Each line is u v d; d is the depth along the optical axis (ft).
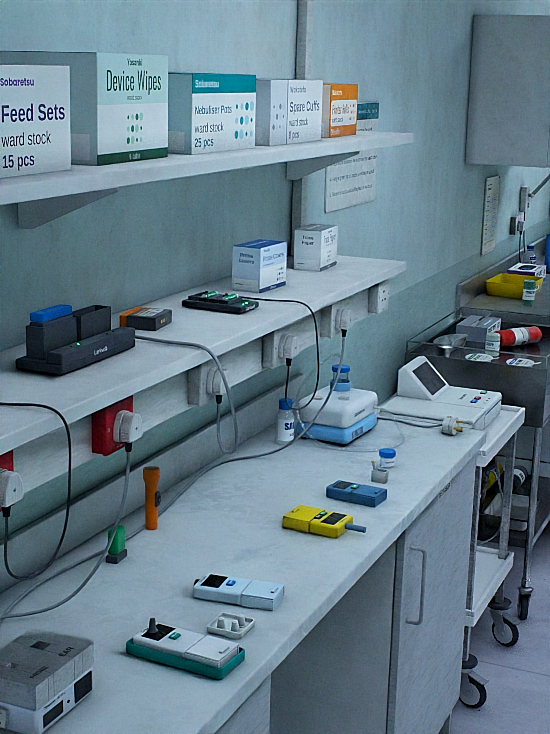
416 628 9.347
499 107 15.182
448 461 9.626
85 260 7.549
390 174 12.833
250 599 6.917
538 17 14.761
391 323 13.485
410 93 13.132
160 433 8.746
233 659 6.188
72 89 6.083
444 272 15.258
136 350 6.927
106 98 6.126
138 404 6.674
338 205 11.457
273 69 9.786
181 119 7.041
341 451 9.808
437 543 9.630
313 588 7.212
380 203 12.645
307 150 8.071
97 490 7.906
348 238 11.879
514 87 15.055
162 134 6.742
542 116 14.993
